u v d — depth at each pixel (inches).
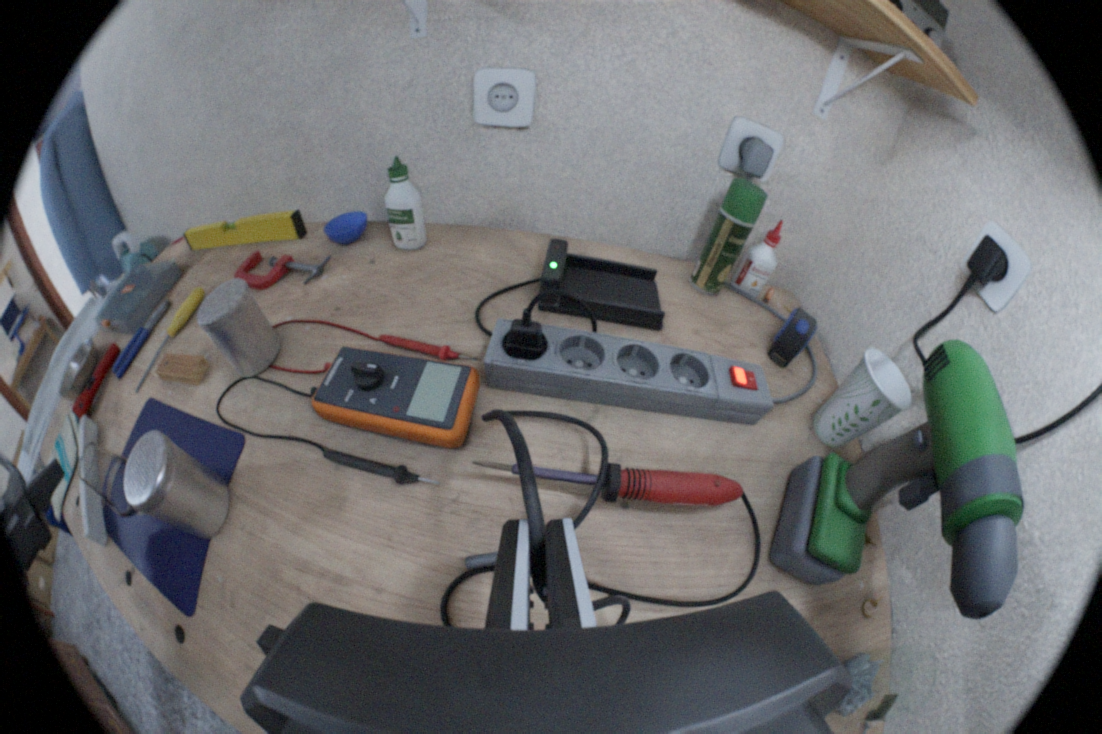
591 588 8.40
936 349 5.38
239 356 9.88
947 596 5.39
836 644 7.01
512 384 11.85
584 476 9.13
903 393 9.45
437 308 14.45
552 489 10.27
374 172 16.73
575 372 11.17
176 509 5.29
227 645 4.92
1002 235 4.39
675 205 17.28
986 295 5.87
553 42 10.82
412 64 11.52
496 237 18.44
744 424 12.55
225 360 11.23
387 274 15.62
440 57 11.36
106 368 8.31
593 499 8.67
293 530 8.03
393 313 14.01
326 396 9.67
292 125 13.25
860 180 12.68
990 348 5.93
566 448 11.18
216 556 6.59
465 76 12.32
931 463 4.83
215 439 8.97
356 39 9.75
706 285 17.08
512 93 13.09
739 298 17.87
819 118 10.91
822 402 13.85
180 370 9.63
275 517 8.10
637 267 16.11
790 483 10.55
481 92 12.83
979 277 5.71
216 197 16.36
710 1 7.84
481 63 11.77
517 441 4.61
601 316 14.73
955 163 6.06
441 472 10.14
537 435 11.35
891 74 6.82
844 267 16.02
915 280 10.37
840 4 3.97
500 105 13.63
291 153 14.85
